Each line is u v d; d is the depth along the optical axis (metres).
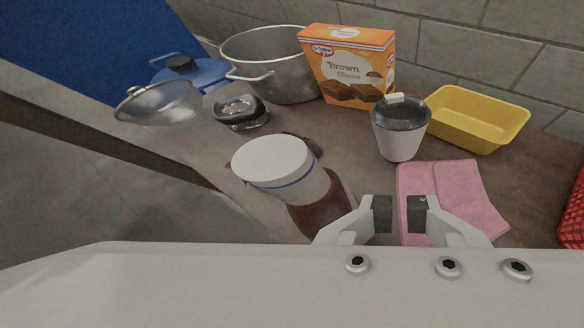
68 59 0.673
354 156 0.387
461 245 0.063
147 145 1.241
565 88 0.699
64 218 0.966
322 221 0.168
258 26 1.418
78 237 0.911
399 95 0.275
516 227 0.301
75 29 0.647
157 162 0.602
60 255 0.054
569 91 0.700
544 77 0.706
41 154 1.212
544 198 0.328
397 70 1.053
